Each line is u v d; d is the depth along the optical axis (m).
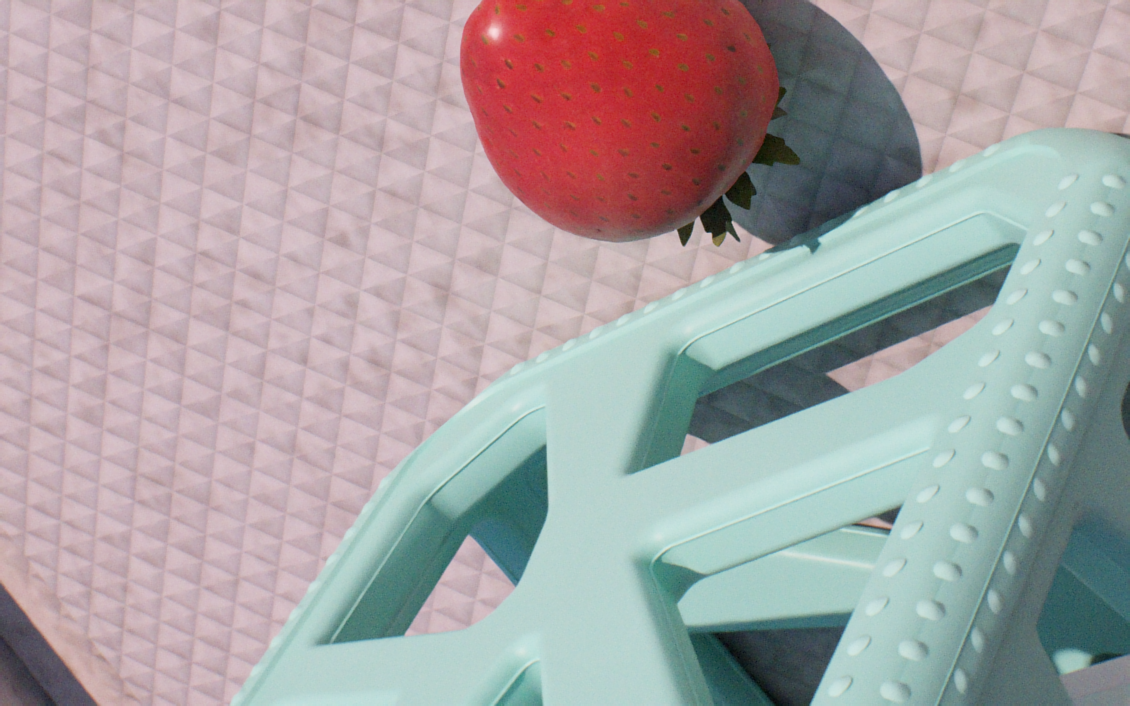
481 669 0.206
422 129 0.254
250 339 0.279
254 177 0.266
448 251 0.261
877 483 0.194
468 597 0.287
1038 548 0.177
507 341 0.264
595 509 0.217
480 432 0.253
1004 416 0.183
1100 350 0.191
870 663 0.166
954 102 0.227
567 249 0.254
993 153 0.221
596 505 0.218
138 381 0.290
